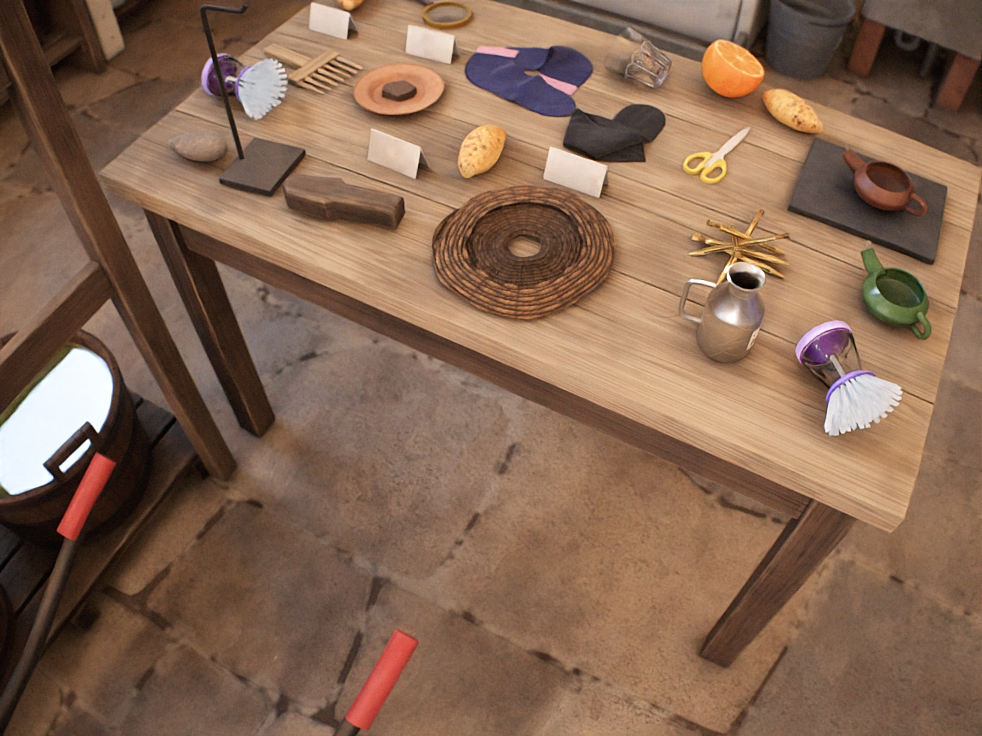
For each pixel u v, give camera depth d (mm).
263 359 1908
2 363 1047
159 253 2102
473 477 1744
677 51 2528
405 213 1111
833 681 1494
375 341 1947
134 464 1517
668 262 1068
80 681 1460
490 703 1472
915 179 1168
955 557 1639
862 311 1029
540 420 1827
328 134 1209
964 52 2339
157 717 1431
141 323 1275
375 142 1153
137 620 1539
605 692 1489
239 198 1128
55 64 2648
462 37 1366
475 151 1122
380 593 1592
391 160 1154
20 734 1388
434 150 1188
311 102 1256
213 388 1858
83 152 1017
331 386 1868
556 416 1834
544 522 1686
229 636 1529
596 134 1195
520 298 1006
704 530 1678
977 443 1805
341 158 1177
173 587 1581
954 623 1557
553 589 1604
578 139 1186
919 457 905
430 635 1544
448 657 1520
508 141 1202
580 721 1456
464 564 1632
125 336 1942
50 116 940
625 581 1614
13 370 1070
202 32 2739
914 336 1007
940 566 1628
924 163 1210
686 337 997
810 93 2566
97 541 1529
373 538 1659
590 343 989
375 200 1068
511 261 1052
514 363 1007
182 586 1583
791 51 2523
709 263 1068
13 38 837
